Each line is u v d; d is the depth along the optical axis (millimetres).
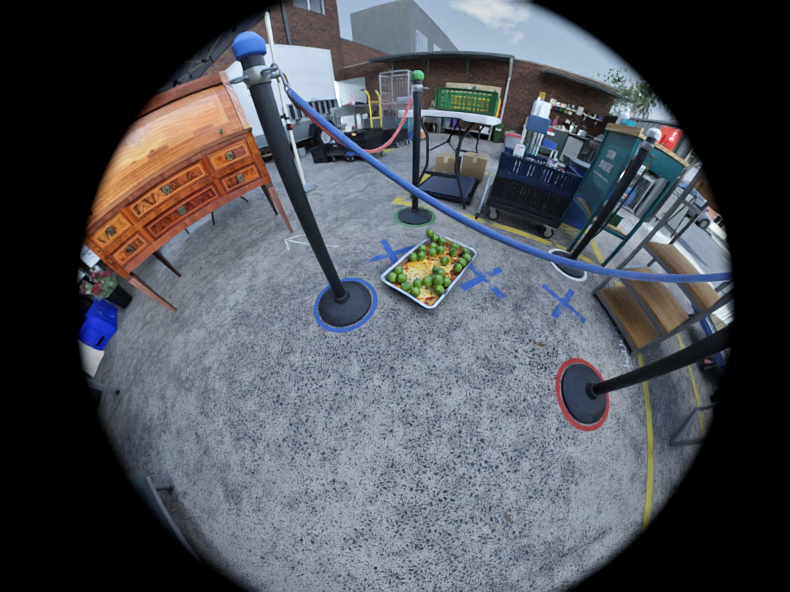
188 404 554
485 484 456
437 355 738
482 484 457
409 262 994
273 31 1739
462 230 1260
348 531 372
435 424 586
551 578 211
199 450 451
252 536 308
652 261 702
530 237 1241
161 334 764
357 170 2221
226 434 514
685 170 930
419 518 404
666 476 284
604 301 832
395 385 671
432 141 3804
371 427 582
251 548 279
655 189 1484
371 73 4105
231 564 218
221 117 528
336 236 1239
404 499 442
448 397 640
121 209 366
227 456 464
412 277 927
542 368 681
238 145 675
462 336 785
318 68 2439
